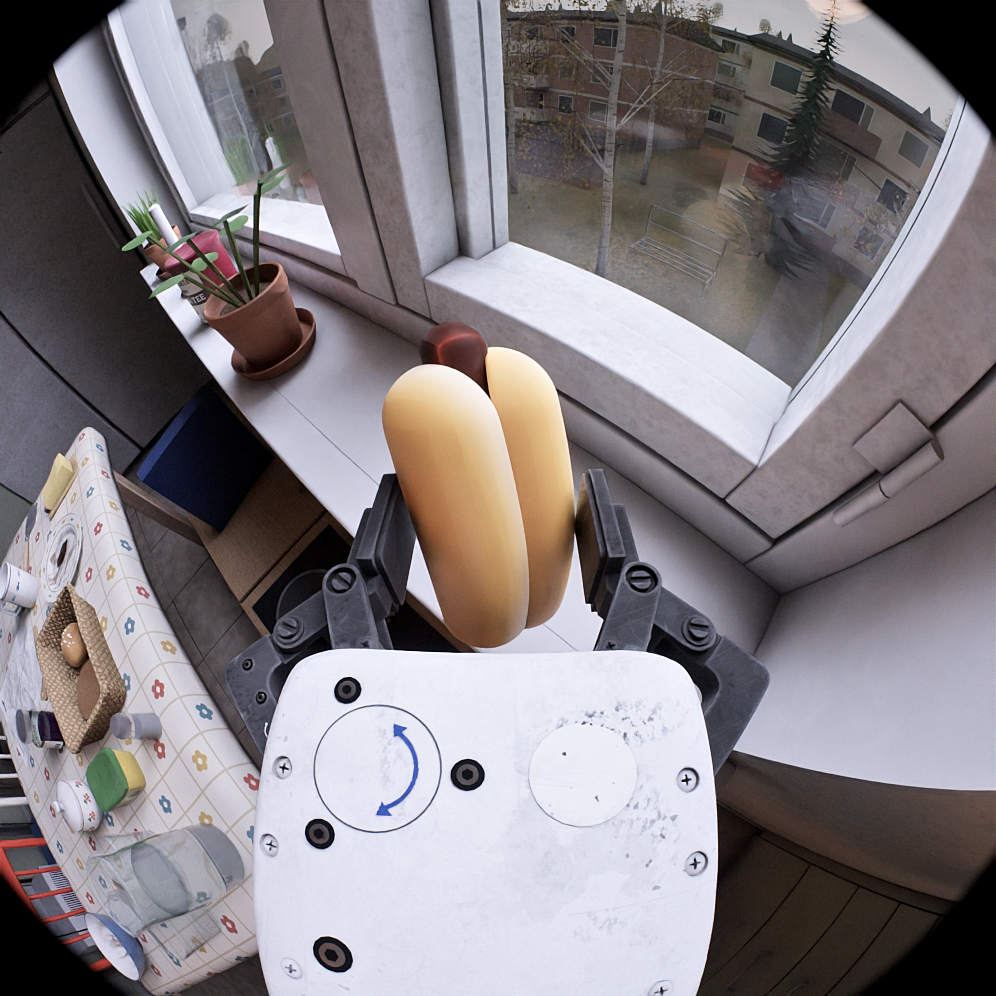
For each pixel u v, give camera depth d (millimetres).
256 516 796
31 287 571
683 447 213
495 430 112
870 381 99
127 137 312
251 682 88
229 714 986
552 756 61
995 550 57
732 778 257
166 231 360
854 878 284
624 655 79
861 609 133
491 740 65
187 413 598
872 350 91
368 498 280
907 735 62
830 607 162
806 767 101
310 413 320
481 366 119
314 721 68
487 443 110
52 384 860
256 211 226
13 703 303
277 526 782
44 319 695
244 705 83
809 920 282
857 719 92
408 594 709
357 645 90
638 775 58
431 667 79
